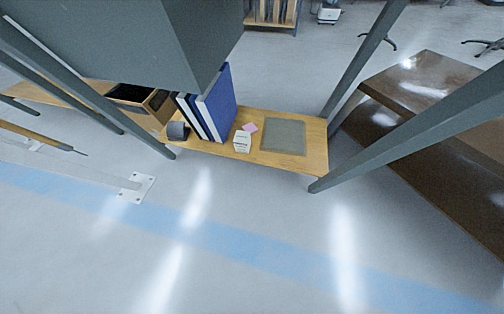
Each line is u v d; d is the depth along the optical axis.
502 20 1.979
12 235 0.723
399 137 0.284
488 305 0.553
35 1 0.257
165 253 0.667
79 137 1.054
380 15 0.437
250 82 1.362
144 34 0.261
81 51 0.338
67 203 0.801
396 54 1.568
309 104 1.179
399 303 0.562
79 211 0.777
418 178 0.667
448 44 1.657
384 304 0.562
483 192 0.626
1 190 0.851
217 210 0.761
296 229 0.705
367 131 0.820
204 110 0.528
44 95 0.986
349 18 2.161
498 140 0.449
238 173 0.871
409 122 0.269
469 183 0.648
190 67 0.301
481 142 0.446
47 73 0.371
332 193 0.793
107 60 0.342
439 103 0.225
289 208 0.758
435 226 0.697
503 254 0.512
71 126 1.115
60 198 0.817
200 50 0.322
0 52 0.550
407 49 1.620
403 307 0.556
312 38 1.831
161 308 0.571
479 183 0.647
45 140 0.459
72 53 0.351
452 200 0.612
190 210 0.765
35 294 0.603
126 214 0.762
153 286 0.607
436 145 0.759
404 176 0.673
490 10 2.189
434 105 0.232
